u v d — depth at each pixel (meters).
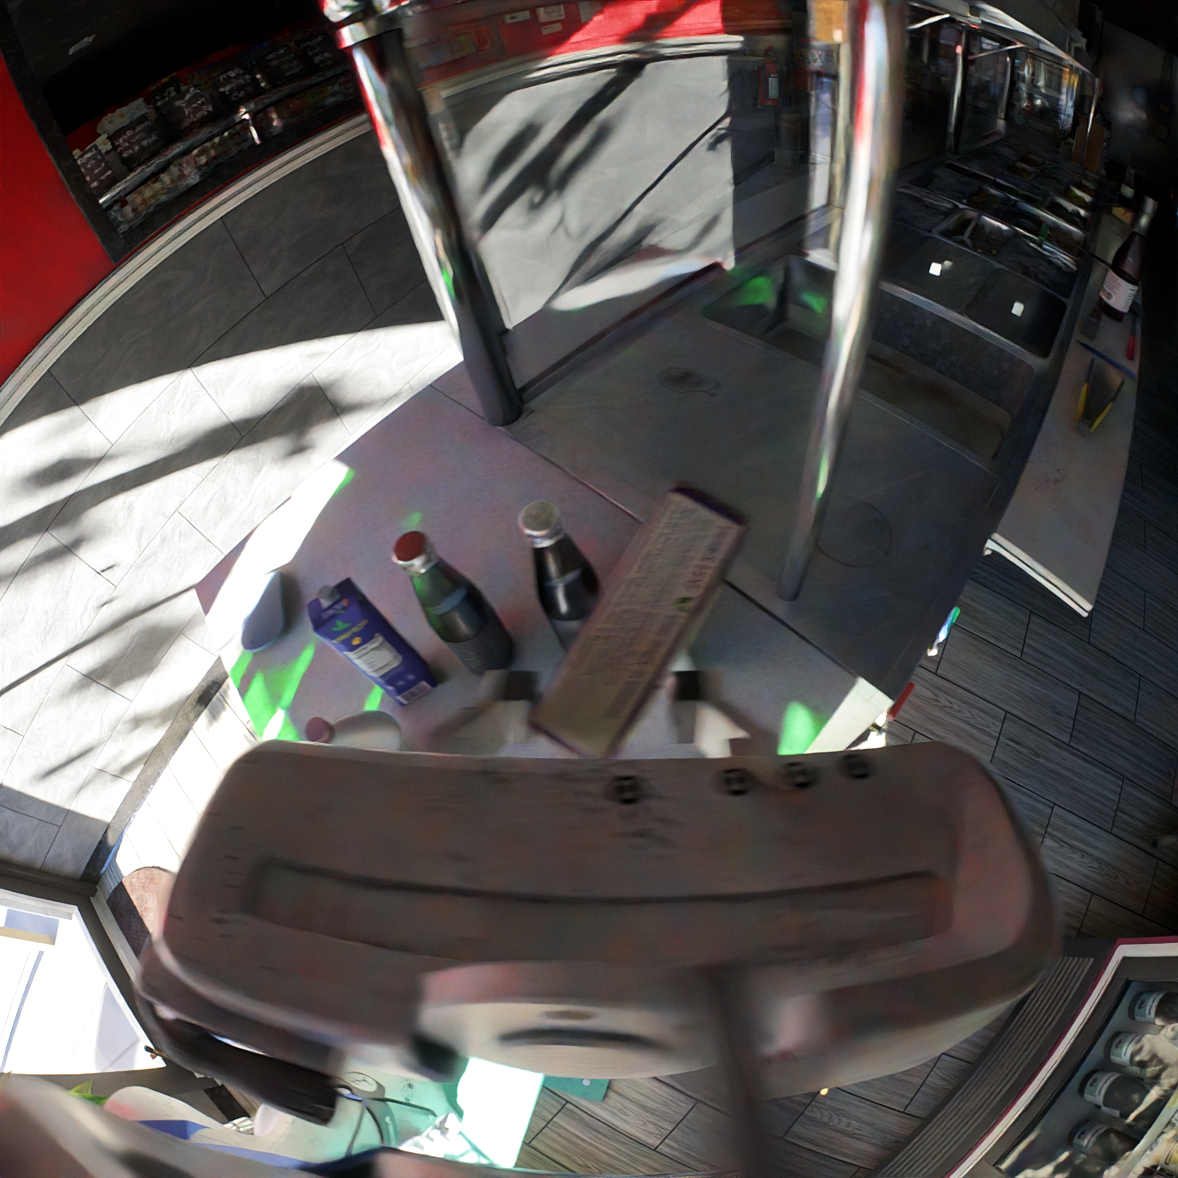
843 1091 0.841
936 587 0.508
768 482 0.607
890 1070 0.074
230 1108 0.873
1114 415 0.584
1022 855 0.080
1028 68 2.411
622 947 0.084
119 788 1.387
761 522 0.581
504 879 0.096
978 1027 0.062
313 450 1.679
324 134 1.084
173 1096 0.752
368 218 1.397
